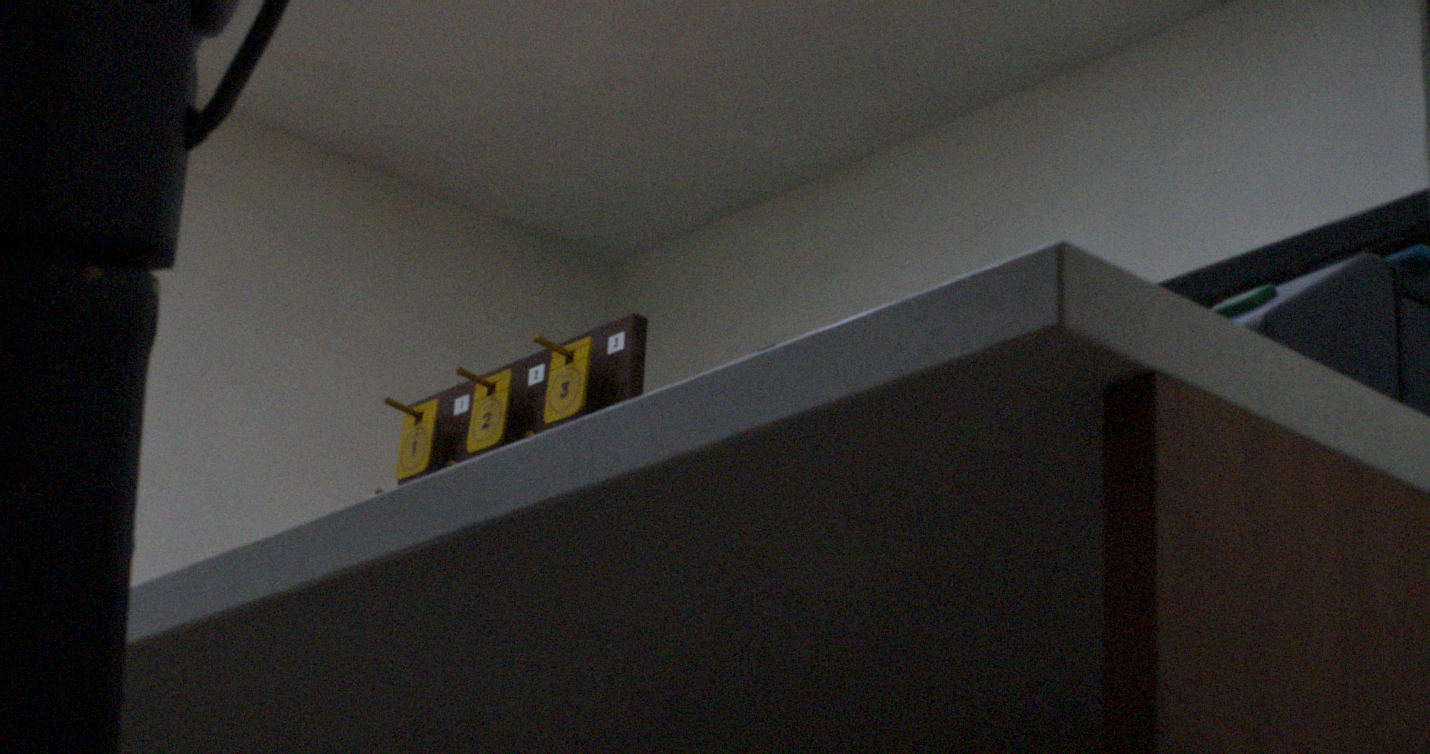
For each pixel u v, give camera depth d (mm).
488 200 5992
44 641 600
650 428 775
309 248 5703
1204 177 4933
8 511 593
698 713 1018
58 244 606
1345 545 721
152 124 625
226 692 1031
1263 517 698
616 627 918
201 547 5332
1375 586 726
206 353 5458
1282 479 708
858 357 715
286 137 5735
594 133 5662
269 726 1077
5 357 596
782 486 777
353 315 5737
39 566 599
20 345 597
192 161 5553
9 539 593
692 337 5977
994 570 839
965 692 972
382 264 5825
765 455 754
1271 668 684
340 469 5612
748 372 748
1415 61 4621
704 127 5611
